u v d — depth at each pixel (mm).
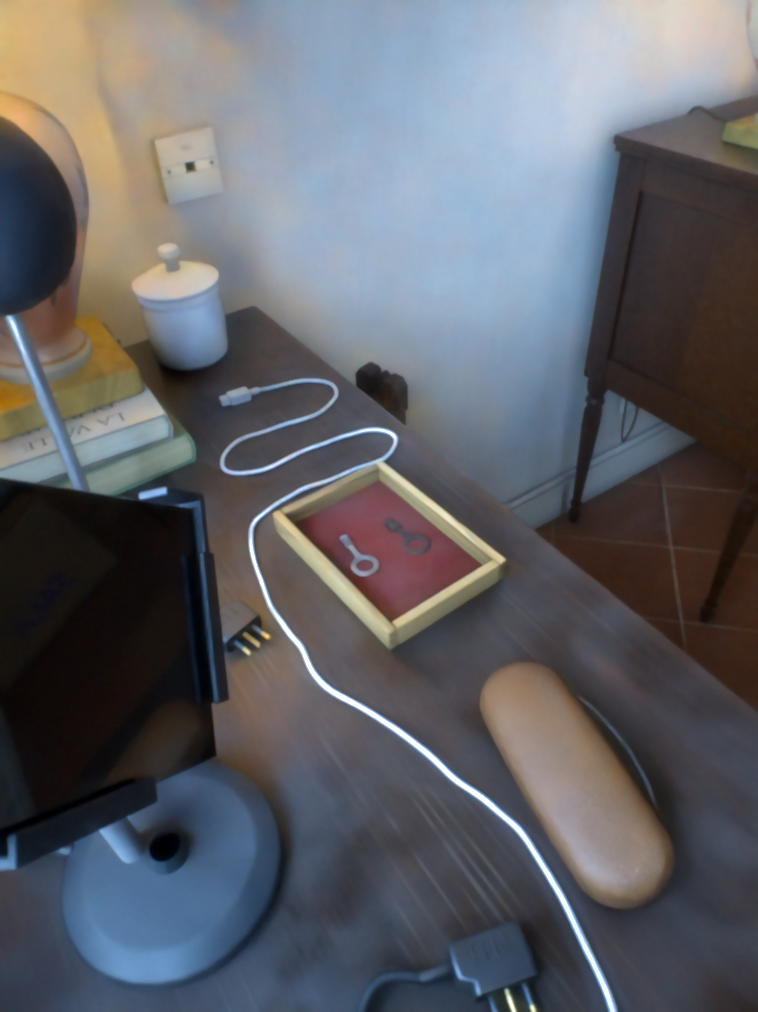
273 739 502
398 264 1251
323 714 515
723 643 1659
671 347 1461
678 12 1296
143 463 709
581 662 538
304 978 394
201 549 399
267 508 676
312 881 431
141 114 906
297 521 658
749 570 1820
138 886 415
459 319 1403
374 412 792
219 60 923
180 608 375
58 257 420
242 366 876
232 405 812
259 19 923
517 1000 382
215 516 676
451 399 1514
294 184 1068
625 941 400
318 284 1183
